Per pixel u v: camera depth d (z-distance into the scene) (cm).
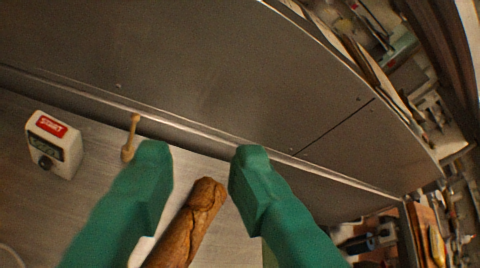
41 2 14.9
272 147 41.1
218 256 30.8
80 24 18.8
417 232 69.1
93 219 6.0
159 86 28.1
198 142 37.9
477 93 28.4
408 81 323.7
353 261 140.5
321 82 27.7
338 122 34.8
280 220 7.5
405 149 42.5
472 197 222.2
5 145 19.5
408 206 77.4
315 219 90.0
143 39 21.9
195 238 26.2
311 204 70.7
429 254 63.7
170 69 25.8
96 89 27.5
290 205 8.2
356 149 42.1
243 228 35.8
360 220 147.5
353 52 33.3
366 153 43.6
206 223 28.4
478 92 27.9
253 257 33.8
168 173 10.1
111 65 24.5
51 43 19.9
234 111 32.8
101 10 18.0
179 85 28.1
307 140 39.2
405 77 330.8
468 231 221.5
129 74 26.0
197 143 38.1
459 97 54.0
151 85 27.9
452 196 250.9
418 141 39.8
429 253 64.1
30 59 21.0
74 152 22.0
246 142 39.4
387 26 252.7
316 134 37.6
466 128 56.4
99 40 21.1
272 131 36.9
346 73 26.2
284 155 43.3
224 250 31.8
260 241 36.3
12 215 16.8
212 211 29.7
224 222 34.5
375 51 279.9
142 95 29.3
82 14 17.8
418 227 69.5
